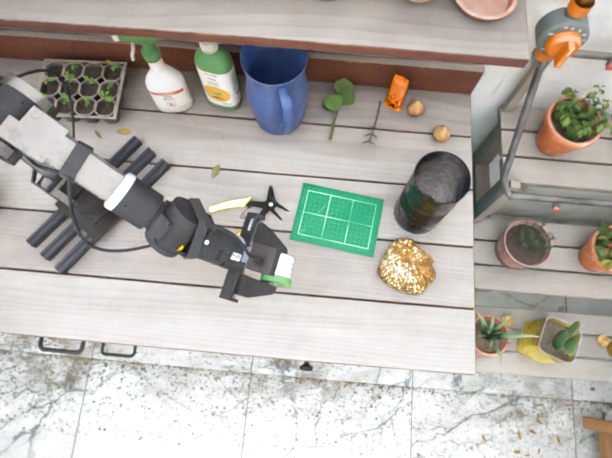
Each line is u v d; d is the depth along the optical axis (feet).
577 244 4.220
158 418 5.492
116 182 2.034
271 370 5.674
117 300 3.099
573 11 2.329
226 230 2.076
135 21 2.263
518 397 5.620
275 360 5.709
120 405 5.527
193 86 3.589
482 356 4.680
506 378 5.685
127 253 3.195
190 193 3.330
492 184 5.382
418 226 3.087
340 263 3.197
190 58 3.456
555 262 4.167
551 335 4.406
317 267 3.186
